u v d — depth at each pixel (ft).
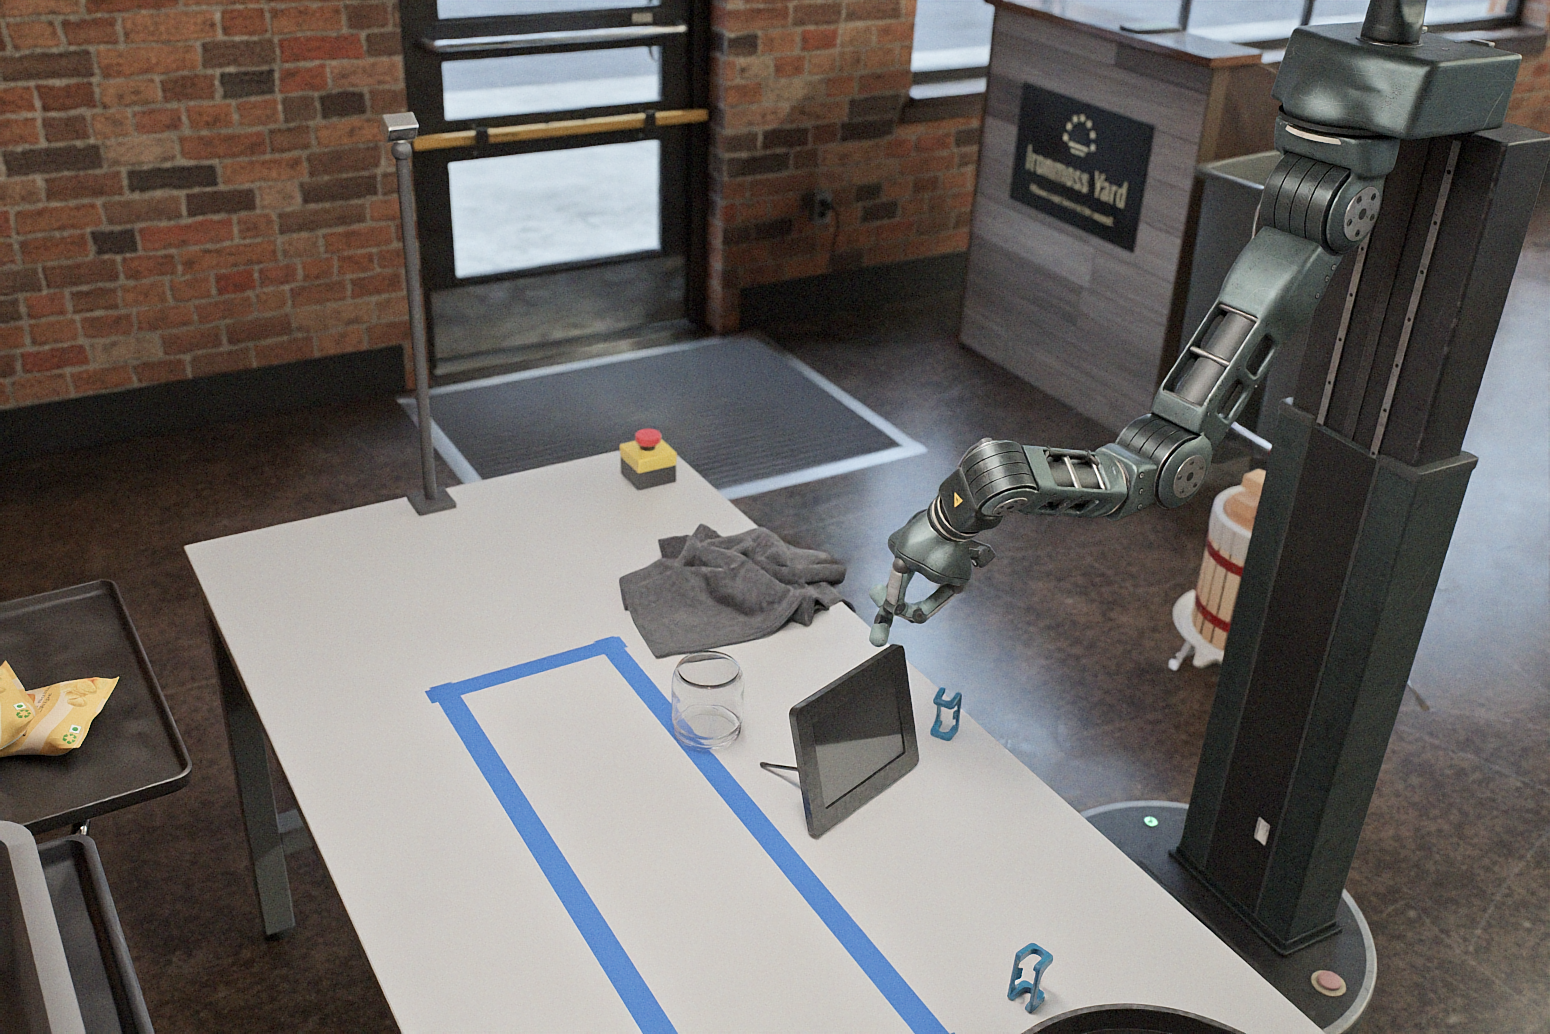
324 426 13.503
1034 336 14.816
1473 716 10.217
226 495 12.285
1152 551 12.074
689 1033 4.469
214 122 12.298
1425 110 4.933
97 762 5.267
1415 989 7.972
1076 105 13.527
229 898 8.218
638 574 6.697
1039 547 12.058
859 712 5.352
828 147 15.544
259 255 12.982
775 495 12.670
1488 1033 7.721
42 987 3.570
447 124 13.763
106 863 8.421
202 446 13.053
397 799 5.357
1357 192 5.179
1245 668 6.913
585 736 5.726
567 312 15.301
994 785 5.562
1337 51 5.105
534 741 5.686
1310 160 5.271
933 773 5.611
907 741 5.573
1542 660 10.874
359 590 6.587
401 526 7.106
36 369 12.447
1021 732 9.851
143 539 11.604
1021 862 5.194
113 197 12.155
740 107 14.791
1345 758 6.533
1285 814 6.869
